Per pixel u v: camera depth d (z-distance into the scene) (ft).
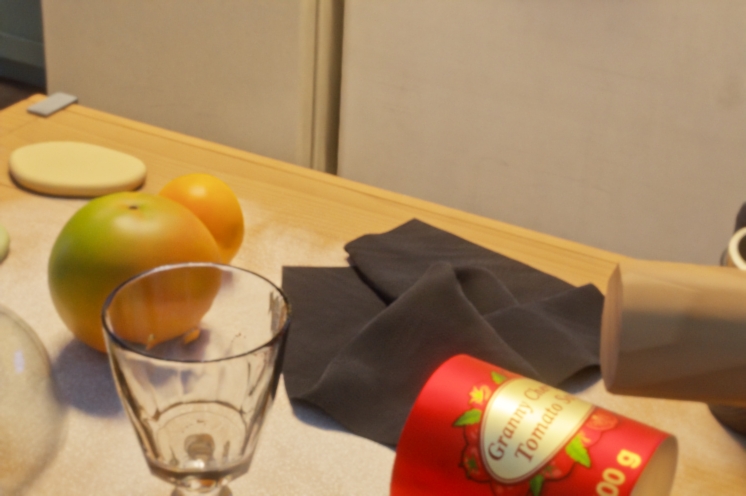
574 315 2.789
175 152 3.464
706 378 0.297
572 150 7.460
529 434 1.950
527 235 3.163
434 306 2.604
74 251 2.465
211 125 8.272
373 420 2.472
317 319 2.772
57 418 2.431
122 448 2.365
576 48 7.192
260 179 3.351
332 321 2.767
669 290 0.297
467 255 3.048
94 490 2.262
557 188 7.605
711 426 2.521
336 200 3.271
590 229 7.617
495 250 3.089
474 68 7.531
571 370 2.587
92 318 2.466
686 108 7.044
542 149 7.545
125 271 2.433
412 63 7.704
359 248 2.996
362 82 7.917
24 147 3.347
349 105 8.028
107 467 2.316
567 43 7.205
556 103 7.385
